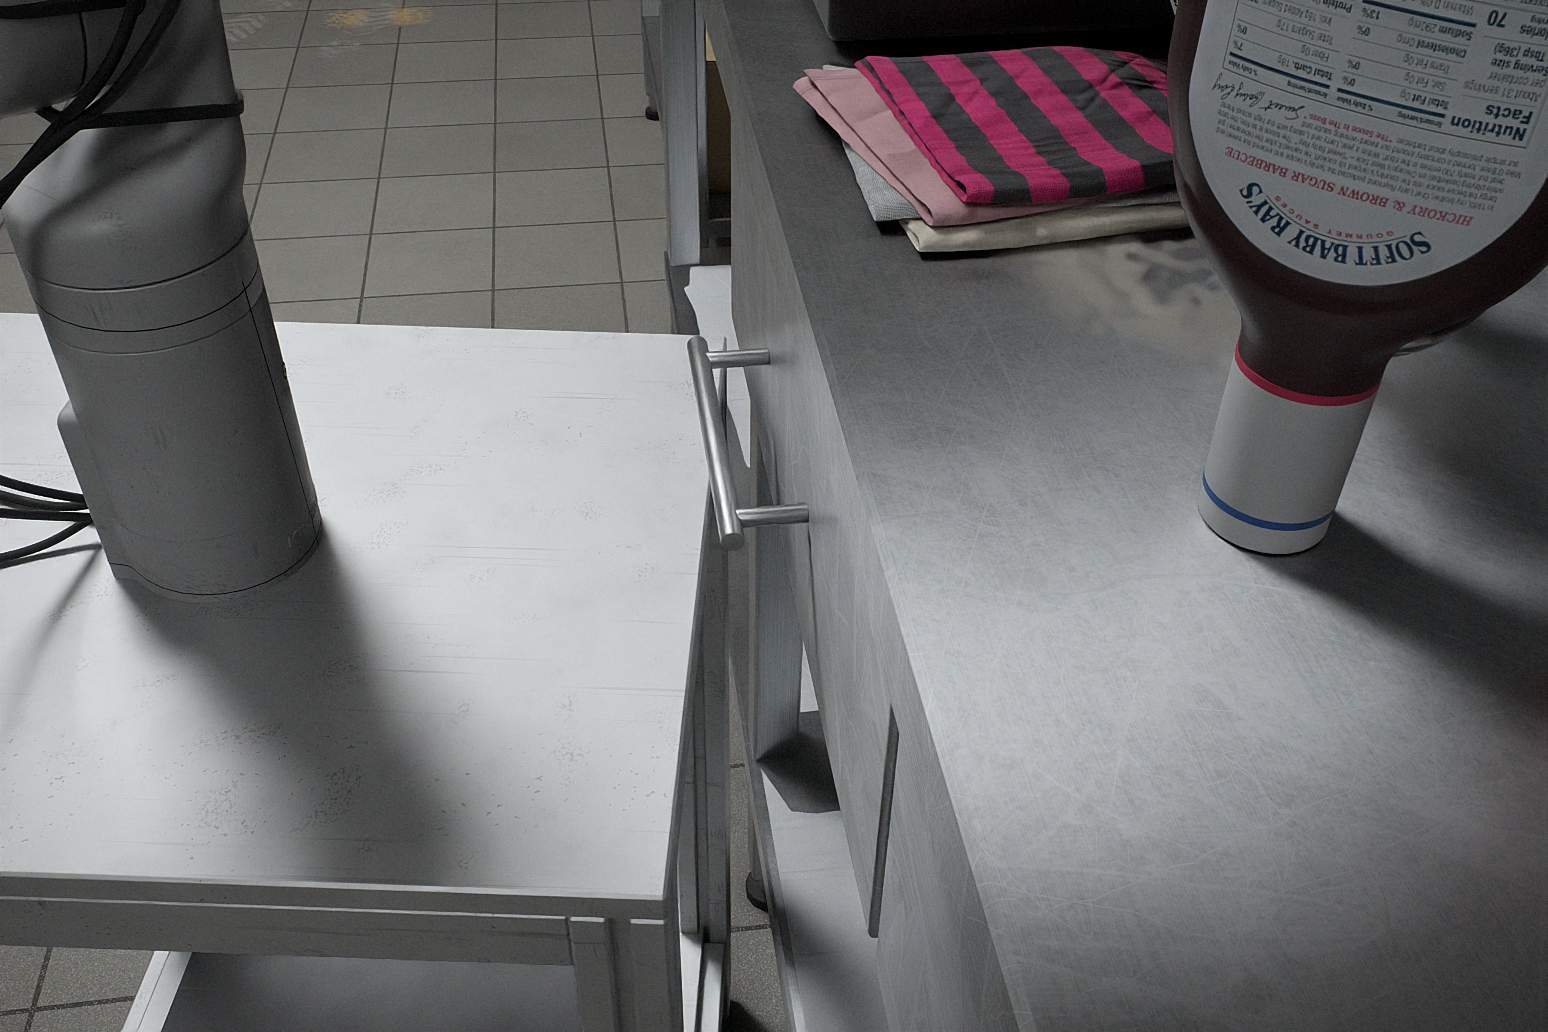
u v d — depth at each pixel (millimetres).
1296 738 387
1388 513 460
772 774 1249
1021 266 575
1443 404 507
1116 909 345
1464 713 395
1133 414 499
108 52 520
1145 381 515
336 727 632
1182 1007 326
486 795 604
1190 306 554
